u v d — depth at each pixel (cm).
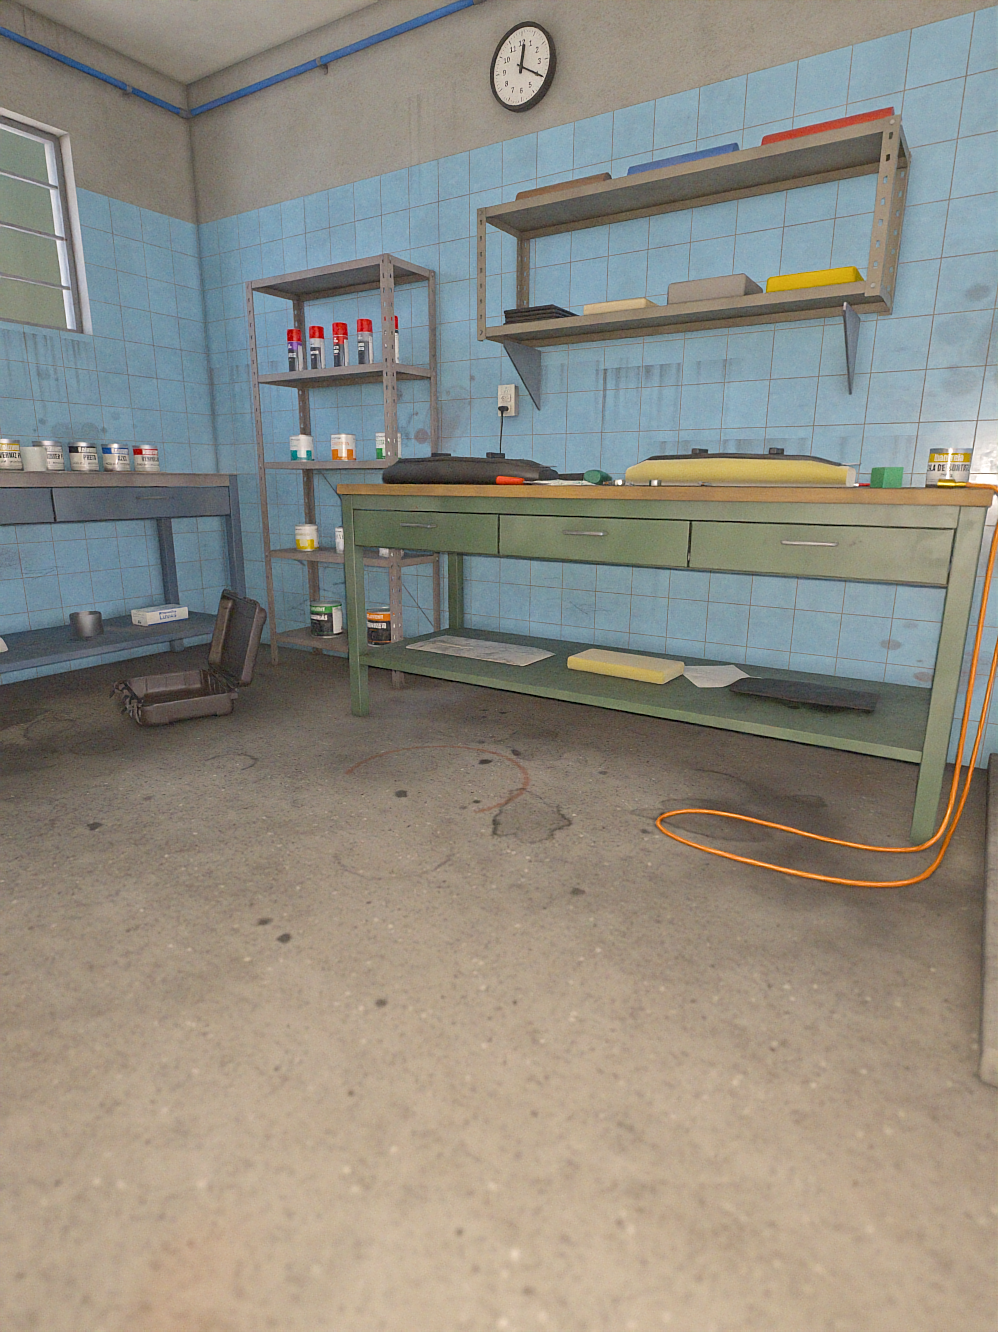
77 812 202.9
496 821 198.7
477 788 219.9
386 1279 84.9
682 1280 84.9
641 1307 82.1
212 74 349.2
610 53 253.1
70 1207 93.1
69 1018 125.6
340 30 307.6
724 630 272.3
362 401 340.7
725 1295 83.3
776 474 202.4
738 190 240.1
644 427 273.0
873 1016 126.9
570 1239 89.4
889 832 193.5
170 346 371.2
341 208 325.3
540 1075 114.0
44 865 175.1
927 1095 110.6
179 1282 84.4
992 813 190.8
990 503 163.9
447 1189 95.6
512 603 319.3
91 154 328.5
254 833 191.4
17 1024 124.2
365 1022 125.0
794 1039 121.6
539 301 284.9
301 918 154.5
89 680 335.2
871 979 136.3
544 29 259.3
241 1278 84.9
